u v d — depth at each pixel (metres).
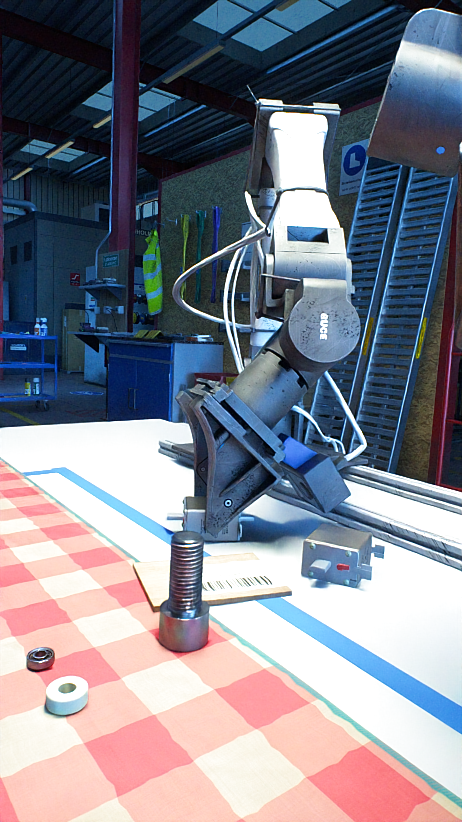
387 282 2.849
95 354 9.660
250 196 0.700
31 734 0.256
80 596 0.390
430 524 0.588
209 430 0.467
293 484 0.561
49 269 11.929
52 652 0.312
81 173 19.161
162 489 0.671
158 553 0.475
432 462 2.924
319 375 0.518
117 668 0.309
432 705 0.291
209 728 0.265
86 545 0.483
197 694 0.290
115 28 5.548
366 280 3.217
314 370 0.471
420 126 0.293
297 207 0.544
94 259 12.495
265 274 0.508
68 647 0.327
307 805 0.224
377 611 0.391
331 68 10.910
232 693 0.292
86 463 0.782
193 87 11.524
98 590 0.400
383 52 10.217
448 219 2.677
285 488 0.639
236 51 10.640
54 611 0.367
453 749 0.260
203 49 7.724
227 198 4.220
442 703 0.293
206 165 4.421
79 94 12.798
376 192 3.025
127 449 0.889
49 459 0.796
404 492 0.684
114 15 5.518
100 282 5.624
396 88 0.288
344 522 0.570
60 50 9.800
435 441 2.905
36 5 9.310
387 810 0.223
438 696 0.299
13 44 10.577
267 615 0.378
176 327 4.863
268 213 0.697
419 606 0.402
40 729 0.259
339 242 0.523
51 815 0.214
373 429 2.776
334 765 0.246
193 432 0.539
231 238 4.200
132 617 0.365
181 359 4.104
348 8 9.251
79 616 0.363
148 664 0.314
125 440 0.961
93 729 0.261
